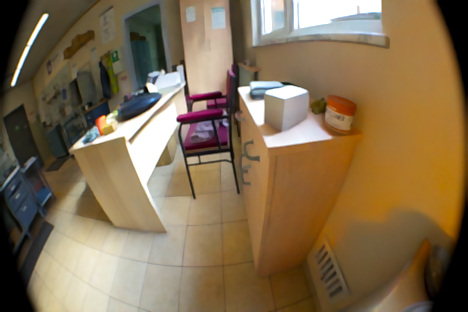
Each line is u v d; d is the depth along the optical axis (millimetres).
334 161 359
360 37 235
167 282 706
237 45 2362
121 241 889
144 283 673
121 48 1980
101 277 606
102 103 2261
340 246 420
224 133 1163
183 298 639
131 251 839
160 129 1348
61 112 2125
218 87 2292
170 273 756
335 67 406
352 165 381
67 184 1415
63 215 932
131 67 2273
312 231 533
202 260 841
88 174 706
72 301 338
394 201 200
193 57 2031
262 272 689
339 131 334
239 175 1474
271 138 337
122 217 917
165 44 2185
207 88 2281
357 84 317
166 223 1069
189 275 757
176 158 1803
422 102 108
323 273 518
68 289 384
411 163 152
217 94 1336
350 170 391
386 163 235
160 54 4921
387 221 217
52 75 1623
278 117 353
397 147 196
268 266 651
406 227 148
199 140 1059
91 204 1160
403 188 174
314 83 564
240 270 779
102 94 2340
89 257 689
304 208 439
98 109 2140
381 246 222
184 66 2399
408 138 160
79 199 1194
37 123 1747
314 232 542
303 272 699
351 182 386
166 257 843
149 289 649
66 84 1834
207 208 1185
